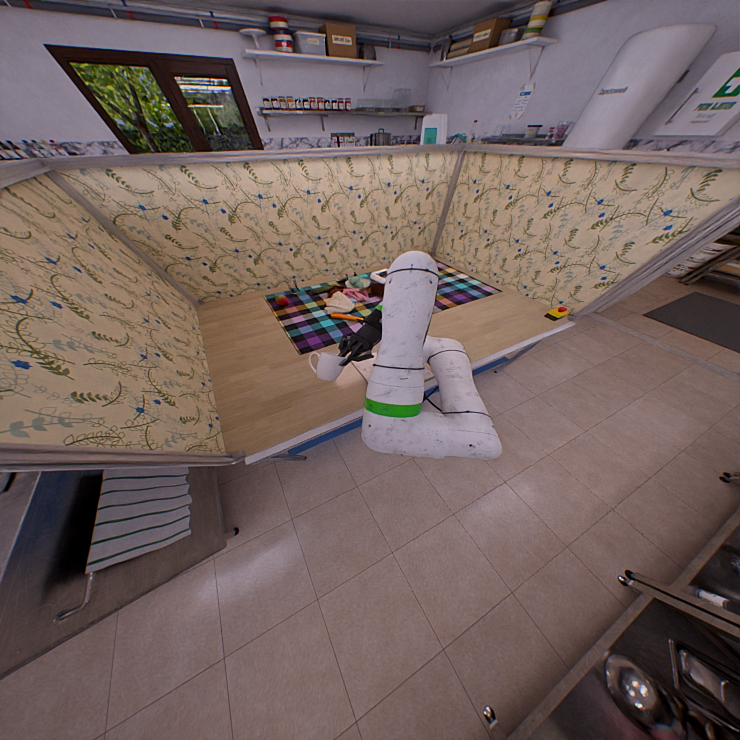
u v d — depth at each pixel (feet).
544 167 3.050
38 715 2.504
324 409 2.542
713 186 2.128
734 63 3.725
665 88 4.143
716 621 2.328
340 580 3.238
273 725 2.453
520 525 3.672
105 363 1.527
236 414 2.504
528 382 5.730
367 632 2.902
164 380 1.999
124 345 1.797
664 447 4.551
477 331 3.500
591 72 5.147
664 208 2.423
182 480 2.917
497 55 6.177
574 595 3.120
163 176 2.579
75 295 1.638
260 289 4.412
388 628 2.925
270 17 5.633
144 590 2.037
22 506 1.674
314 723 2.460
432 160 3.715
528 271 3.958
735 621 2.266
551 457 4.426
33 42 4.948
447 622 2.957
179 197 2.787
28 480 1.798
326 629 2.922
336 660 2.751
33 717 2.495
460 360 1.939
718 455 4.433
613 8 4.539
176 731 2.432
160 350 2.217
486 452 1.266
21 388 1.024
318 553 3.445
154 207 2.767
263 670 2.703
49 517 1.751
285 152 2.796
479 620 2.967
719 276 8.393
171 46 5.627
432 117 5.139
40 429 1.000
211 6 5.387
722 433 4.749
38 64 5.165
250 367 2.999
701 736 2.035
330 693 2.590
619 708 2.255
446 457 4.439
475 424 1.354
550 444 4.608
